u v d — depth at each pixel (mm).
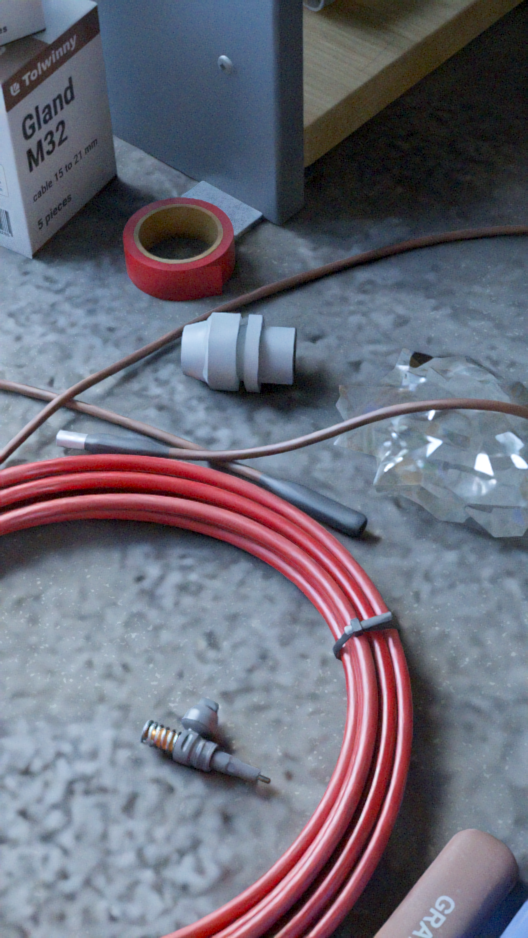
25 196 705
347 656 571
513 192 757
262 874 529
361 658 561
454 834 537
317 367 683
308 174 763
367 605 578
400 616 597
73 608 602
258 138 711
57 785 553
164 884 528
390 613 568
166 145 764
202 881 528
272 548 600
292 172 726
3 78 658
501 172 767
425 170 769
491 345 690
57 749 562
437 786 549
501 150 778
